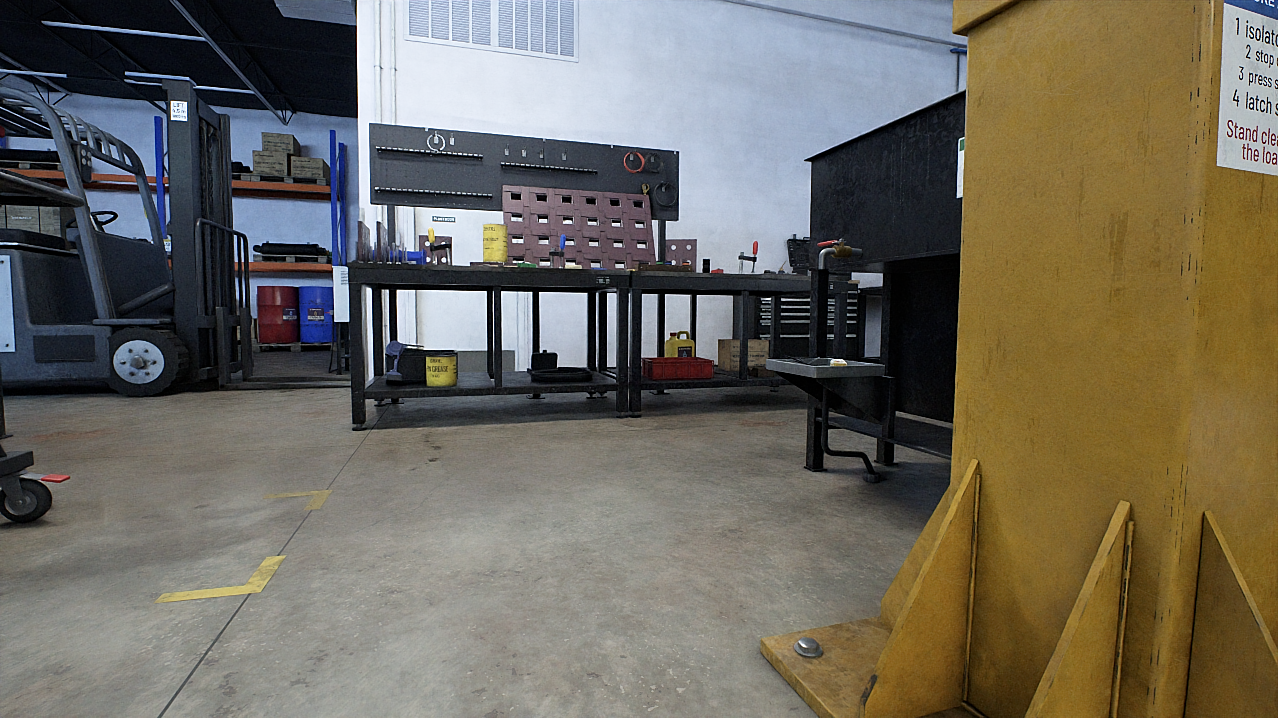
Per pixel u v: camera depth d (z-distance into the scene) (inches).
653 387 135.01
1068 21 26.86
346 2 185.61
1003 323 30.61
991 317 31.31
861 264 76.70
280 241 432.81
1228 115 22.35
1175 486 23.14
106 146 173.27
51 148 386.61
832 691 34.53
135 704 33.95
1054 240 27.83
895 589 40.96
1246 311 23.53
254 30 302.92
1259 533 24.91
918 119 66.60
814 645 38.39
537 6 203.74
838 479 83.96
